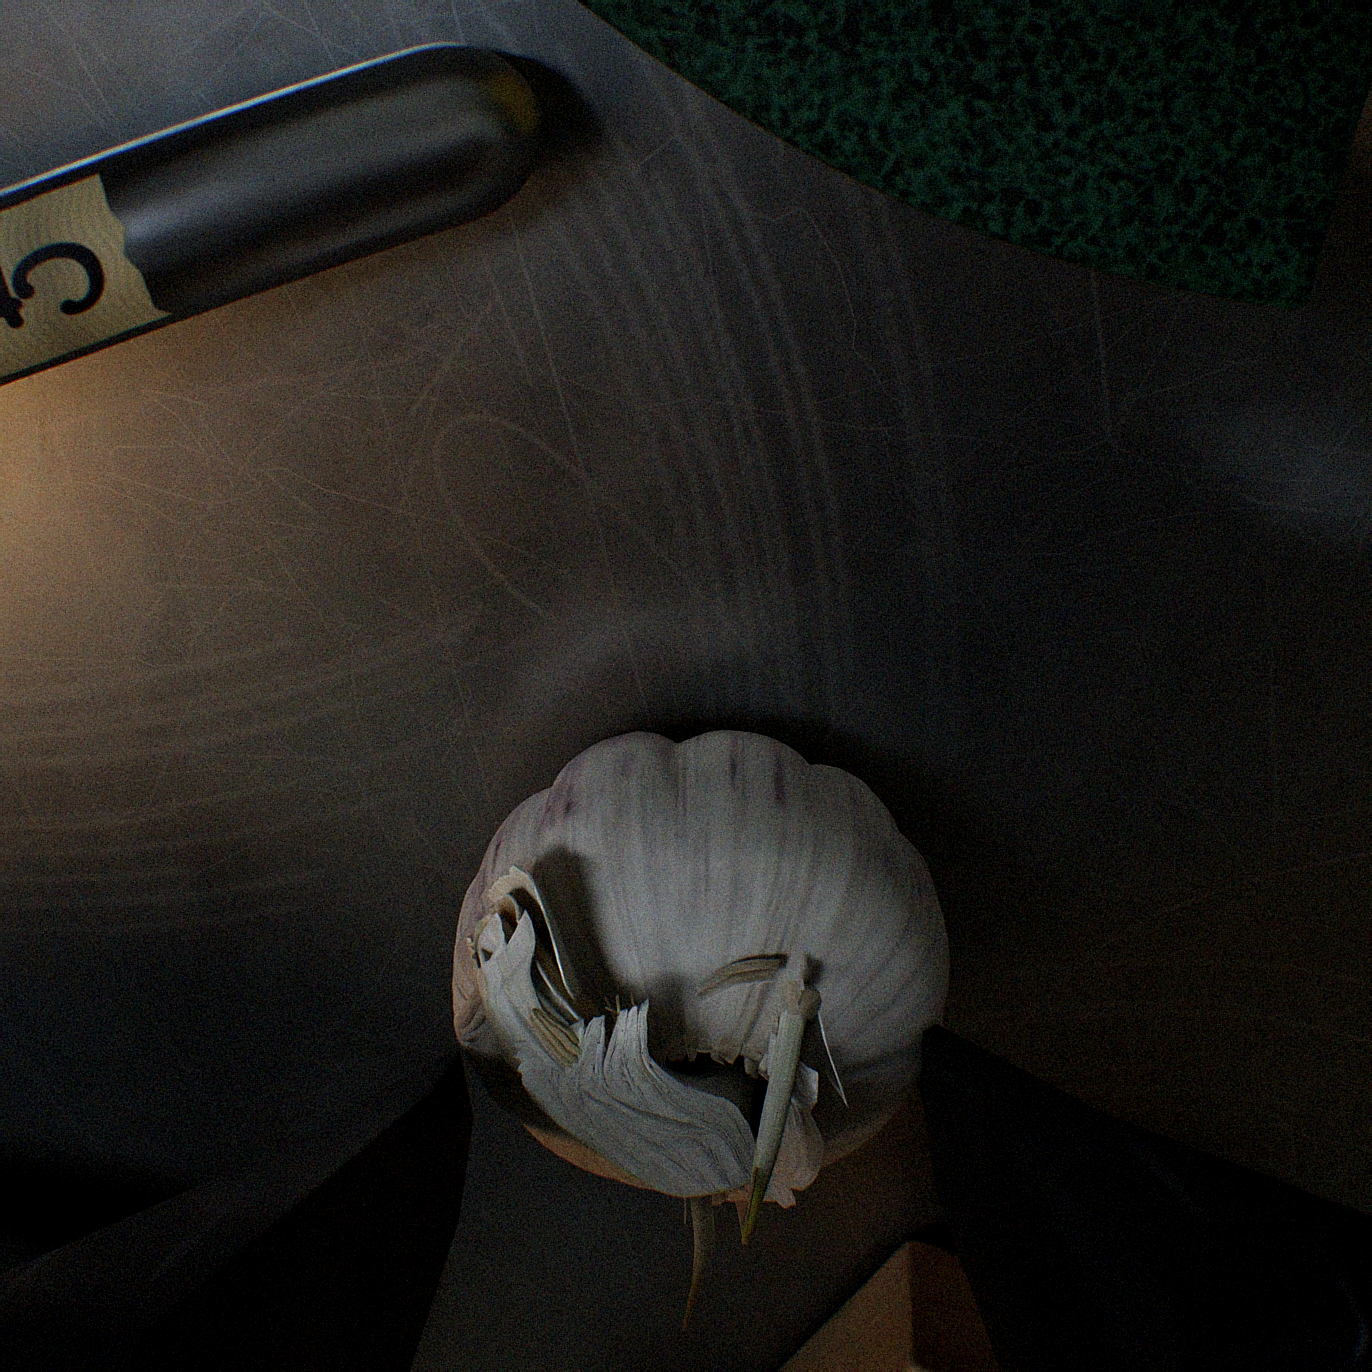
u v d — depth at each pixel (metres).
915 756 0.181
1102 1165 0.115
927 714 0.177
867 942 0.154
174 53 0.138
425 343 0.154
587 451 0.160
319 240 0.129
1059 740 0.179
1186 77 0.111
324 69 0.139
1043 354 0.153
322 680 0.177
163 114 0.141
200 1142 0.224
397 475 0.162
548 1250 0.236
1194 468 0.159
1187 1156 0.115
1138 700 0.175
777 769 0.164
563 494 0.163
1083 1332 0.109
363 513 0.165
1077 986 0.201
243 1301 0.110
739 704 0.177
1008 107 0.113
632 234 0.147
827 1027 0.155
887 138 0.115
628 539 0.166
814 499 0.163
